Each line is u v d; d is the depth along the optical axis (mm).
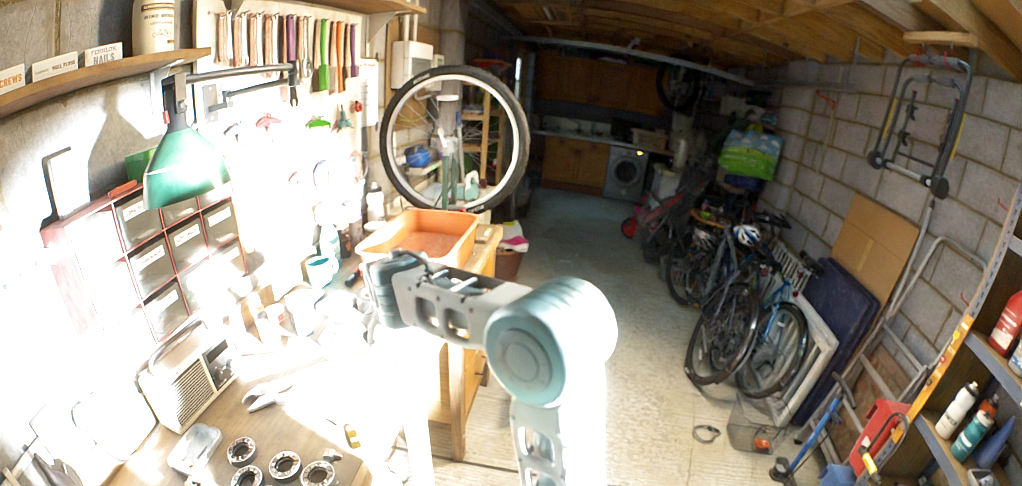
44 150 292
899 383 1517
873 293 1741
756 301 2106
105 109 398
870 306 1683
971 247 1021
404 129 1859
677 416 2249
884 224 1649
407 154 1978
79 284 389
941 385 974
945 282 1209
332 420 800
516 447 421
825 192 2285
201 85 601
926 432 960
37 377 377
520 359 342
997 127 715
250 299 1030
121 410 611
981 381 918
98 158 428
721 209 2645
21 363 336
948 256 1179
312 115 1070
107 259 449
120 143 470
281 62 834
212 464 665
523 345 334
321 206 1200
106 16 285
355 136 1370
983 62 667
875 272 1731
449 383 1660
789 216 2835
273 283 1128
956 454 825
